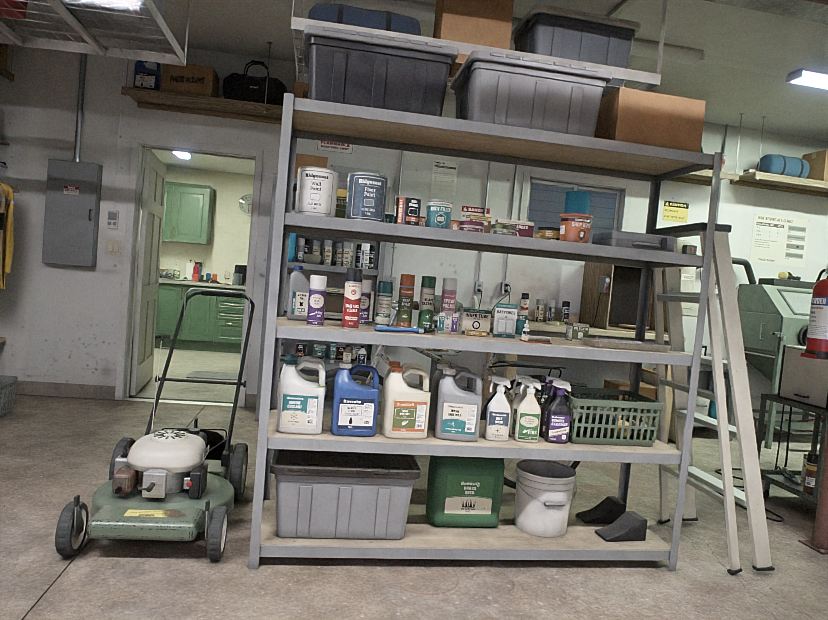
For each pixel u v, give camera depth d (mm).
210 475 2721
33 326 4595
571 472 2689
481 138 2495
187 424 4188
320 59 2229
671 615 2161
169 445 2454
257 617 1932
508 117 2363
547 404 2584
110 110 4587
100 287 4655
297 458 2397
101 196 4616
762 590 2410
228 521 2649
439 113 2326
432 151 2724
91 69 4547
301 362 2344
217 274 8200
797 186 5430
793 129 5334
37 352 4611
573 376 5316
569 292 5262
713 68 4149
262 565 2280
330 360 4636
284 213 2188
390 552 2334
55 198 4475
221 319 7683
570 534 2614
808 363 3414
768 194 5510
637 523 2592
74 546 2220
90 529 2158
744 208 5480
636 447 2559
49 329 4615
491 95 2342
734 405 2541
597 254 2393
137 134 4629
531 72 2348
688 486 3060
